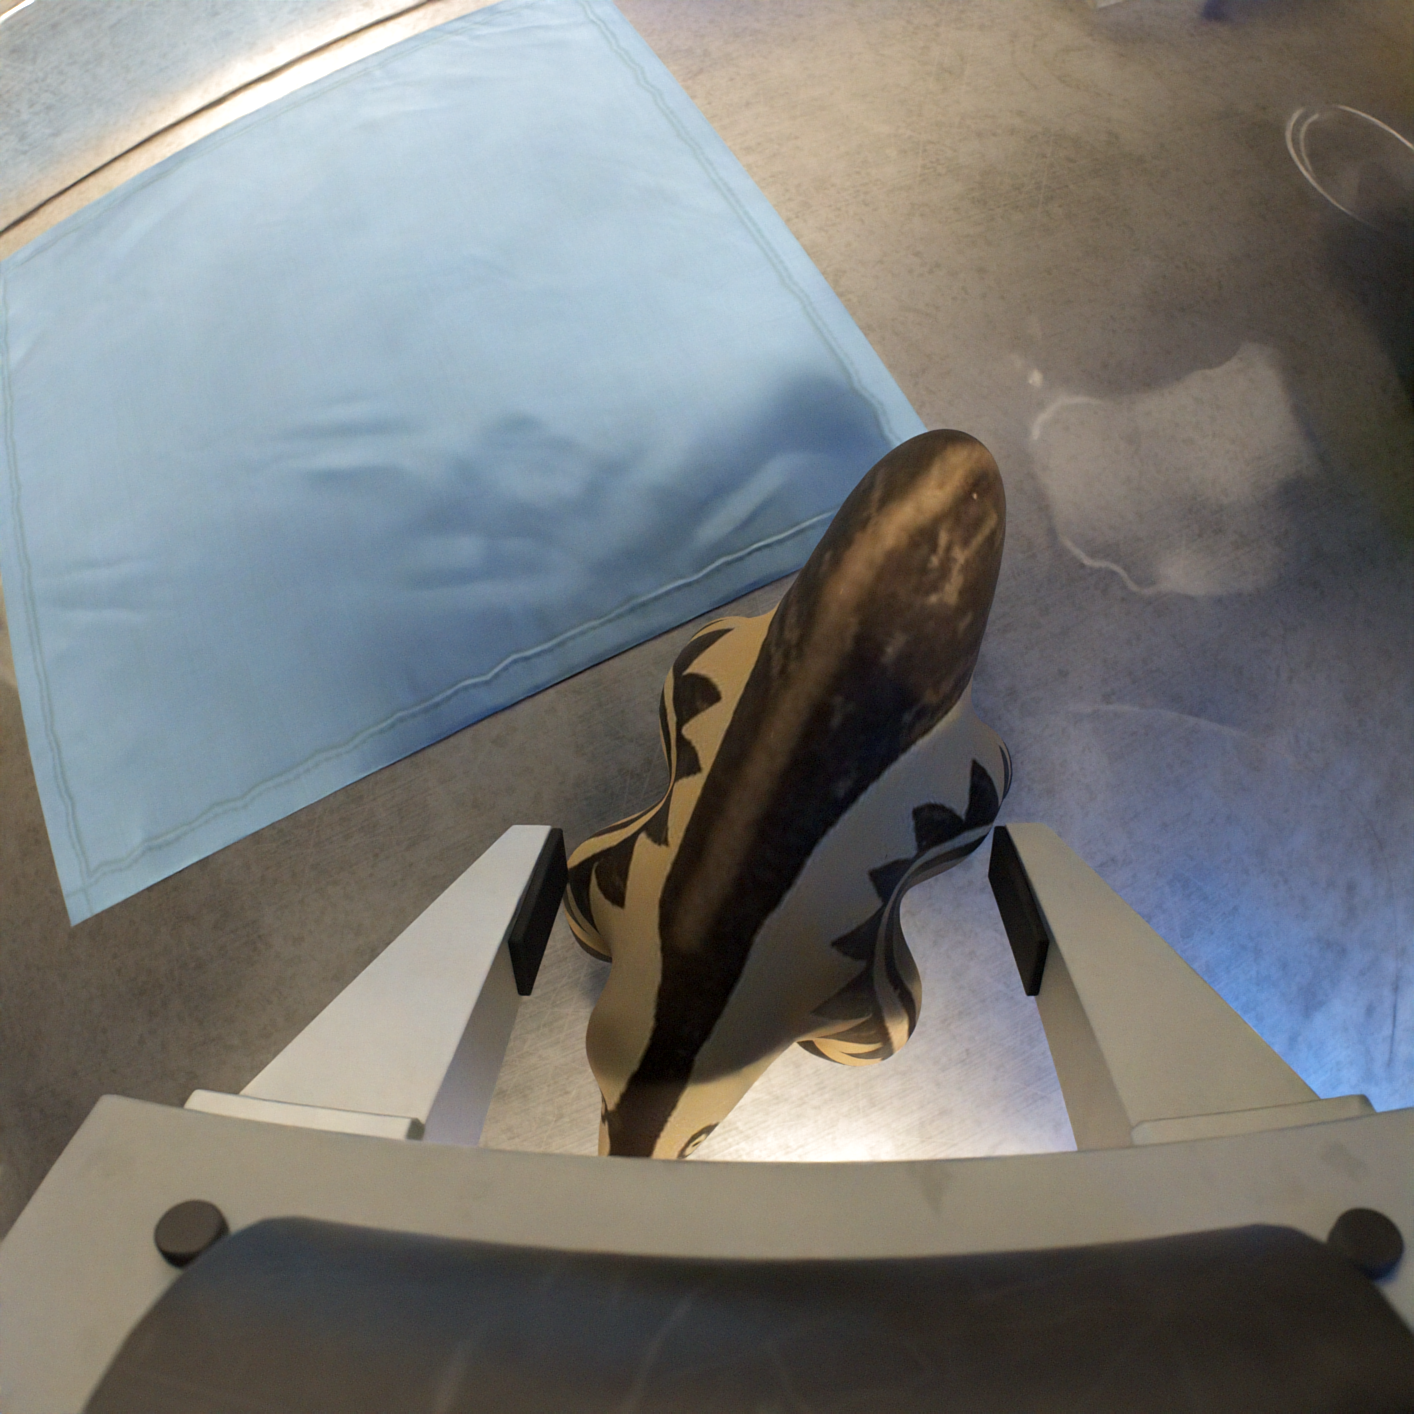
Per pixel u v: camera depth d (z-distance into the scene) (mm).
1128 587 219
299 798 218
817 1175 67
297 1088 101
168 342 256
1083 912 130
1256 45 267
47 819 221
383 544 233
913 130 259
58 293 268
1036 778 209
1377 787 203
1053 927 127
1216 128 256
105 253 271
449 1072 106
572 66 274
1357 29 270
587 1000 204
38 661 233
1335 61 265
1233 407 230
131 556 238
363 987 119
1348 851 200
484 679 222
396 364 247
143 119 276
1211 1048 100
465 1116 110
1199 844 203
